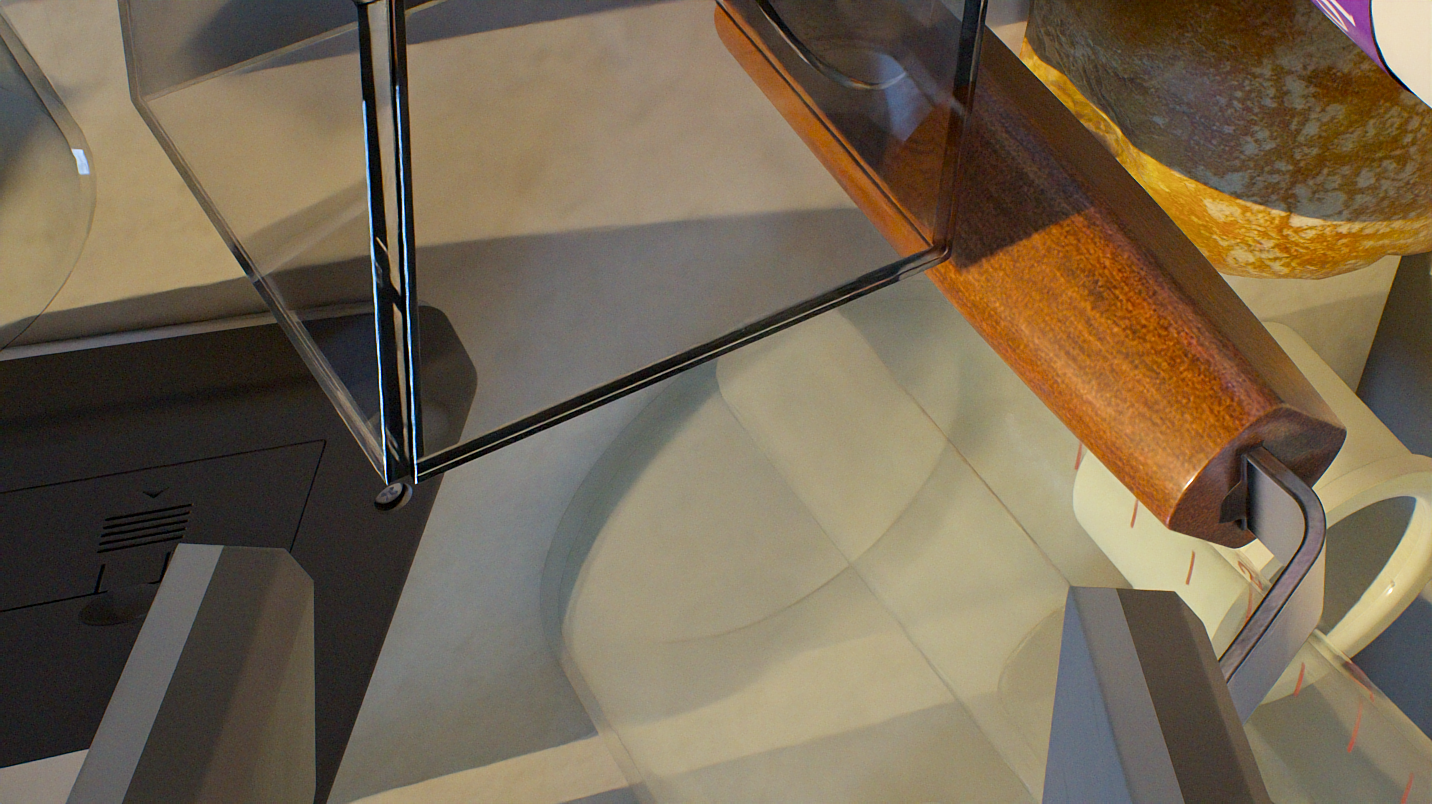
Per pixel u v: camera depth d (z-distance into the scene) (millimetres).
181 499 428
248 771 172
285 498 440
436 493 460
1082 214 398
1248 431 381
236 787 169
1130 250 394
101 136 397
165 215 413
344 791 537
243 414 422
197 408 417
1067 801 196
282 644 187
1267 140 456
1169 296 390
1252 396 381
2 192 394
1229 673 361
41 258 406
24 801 457
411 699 528
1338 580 614
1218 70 450
